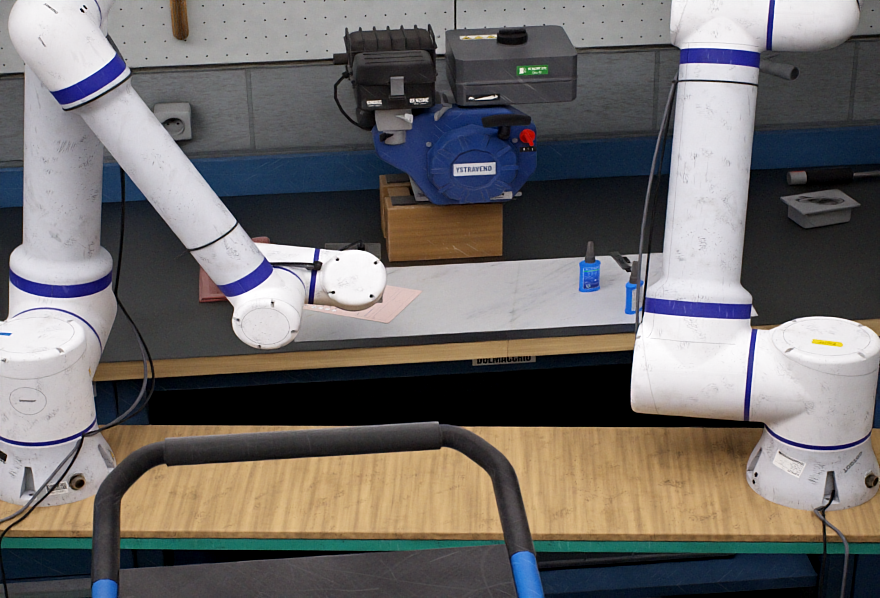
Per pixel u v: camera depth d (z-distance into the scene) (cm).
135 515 306.2
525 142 362.8
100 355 317.2
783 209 397.8
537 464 318.6
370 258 313.6
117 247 385.1
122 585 209.5
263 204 403.6
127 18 385.6
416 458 320.8
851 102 413.6
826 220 389.2
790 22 296.8
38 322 308.1
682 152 301.9
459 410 442.8
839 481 303.5
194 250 297.9
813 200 390.5
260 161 404.2
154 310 359.6
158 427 331.2
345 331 350.6
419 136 360.7
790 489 304.7
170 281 370.7
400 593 208.7
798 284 366.1
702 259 300.6
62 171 304.4
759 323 351.7
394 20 391.5
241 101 399.3
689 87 301.1
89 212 310.5
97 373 342.6
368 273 313.3
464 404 442.2
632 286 352.2
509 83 357.6
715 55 298.8
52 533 303.1
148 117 289.3
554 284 367.1
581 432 327.8
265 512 306.5
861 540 299.1
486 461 225.2
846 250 379.5
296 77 397.9
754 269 372.2
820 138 414.7
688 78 301.3
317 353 345.1
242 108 400.1
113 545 213.6
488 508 306.7
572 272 371.7
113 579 209.3
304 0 387.5
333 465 319.2
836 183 409.8
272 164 404.8
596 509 306.1
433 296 363.1
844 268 372.1
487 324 352.4
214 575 210.8
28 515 306.6
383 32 370.1
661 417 449.4
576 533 300.1
